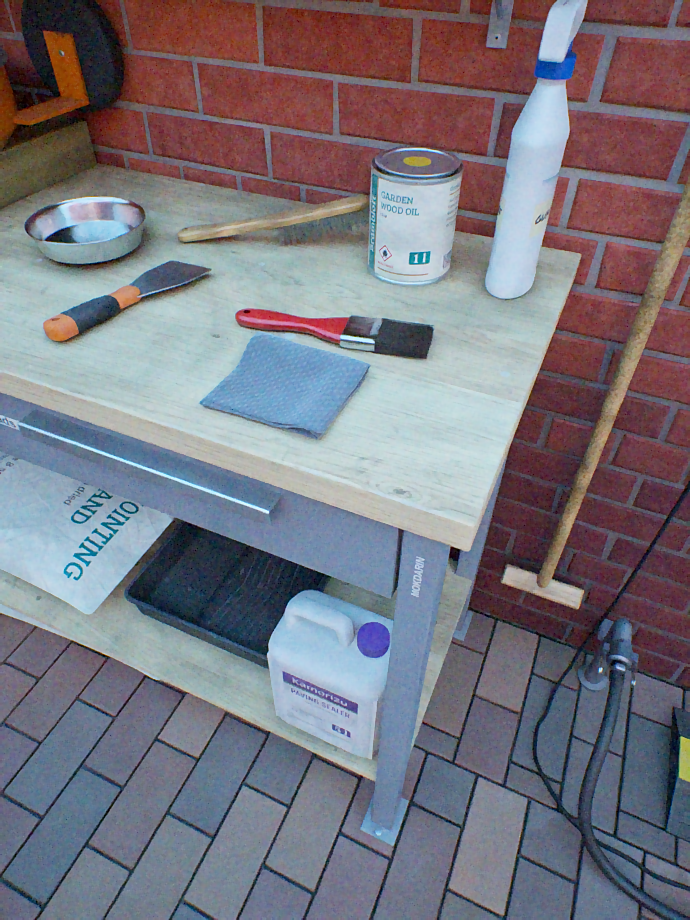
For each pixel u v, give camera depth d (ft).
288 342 2.150
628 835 3.697
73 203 2.836
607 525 3.729
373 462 1.799
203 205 3.146
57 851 3.625
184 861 3.589
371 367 2.141
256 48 2.844
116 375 2.099
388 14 2.549
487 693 4.314
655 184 2.533
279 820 3.741
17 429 2.516
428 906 3.443
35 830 3.704
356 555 2.090
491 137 2.674
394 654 2.384
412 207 2.335
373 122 2.827
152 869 3.561
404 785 3.882
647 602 4.003
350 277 2.608
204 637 3.800
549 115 2.055
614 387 2.891
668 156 2.444
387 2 2.513
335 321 2.265
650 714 4.219
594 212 2.678
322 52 2.730
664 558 3.707
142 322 2.343
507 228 2.297
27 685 4.345
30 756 4.022
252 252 2.770
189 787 3.869
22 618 4.527
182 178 3.453
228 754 4.012
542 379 3.287
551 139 2.081
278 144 3.078
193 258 2.725
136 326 2.322
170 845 3.646
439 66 2.576
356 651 2.977
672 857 3.620
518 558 4.252
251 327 2.300
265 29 2.771
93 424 2.257
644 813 3.785
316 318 2.288
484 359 2.179
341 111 2.854
